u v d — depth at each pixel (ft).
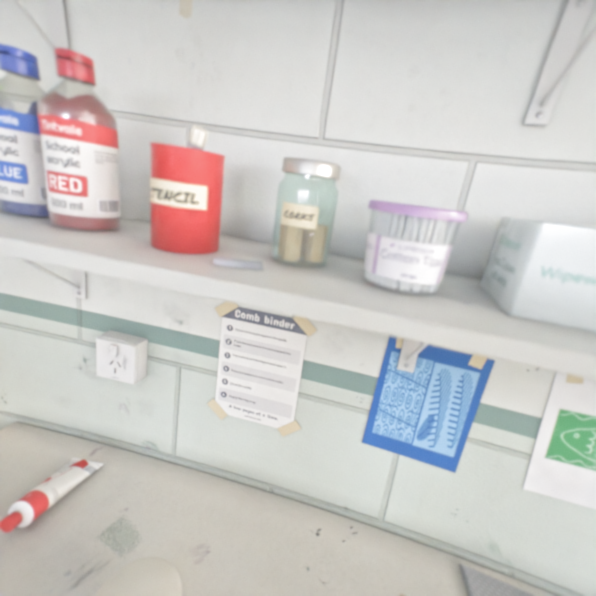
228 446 2.133
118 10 1.641
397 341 1.728
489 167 1.464
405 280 1.102
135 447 2.298
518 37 1.348
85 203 1.338
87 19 1.682
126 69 1.698
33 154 1.422
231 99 1.623
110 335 2.047
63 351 2.227
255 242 1.688
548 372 1.616
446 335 0.889
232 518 1.950
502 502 1.823
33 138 1.409
